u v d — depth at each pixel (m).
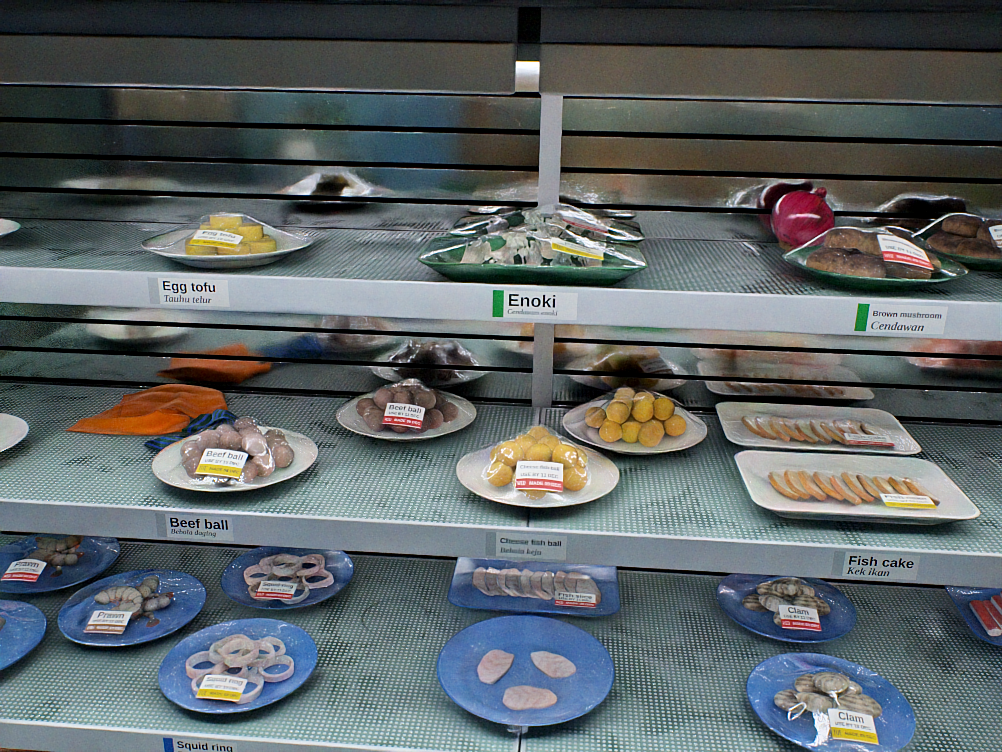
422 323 1.303
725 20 0.595
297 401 1.325
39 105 1.249
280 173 1.251
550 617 1.270
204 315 1.326
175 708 1.075
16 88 1.244
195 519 0.978
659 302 0.904
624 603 1.307
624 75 0.602
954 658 1.197
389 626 1.243
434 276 0.982
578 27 0.603
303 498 1.027
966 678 1.158
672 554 0.946
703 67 0.596
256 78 0.621
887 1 0.542
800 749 1.029
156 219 1.286
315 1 0.572
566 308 0.913
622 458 1.150
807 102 1.228
